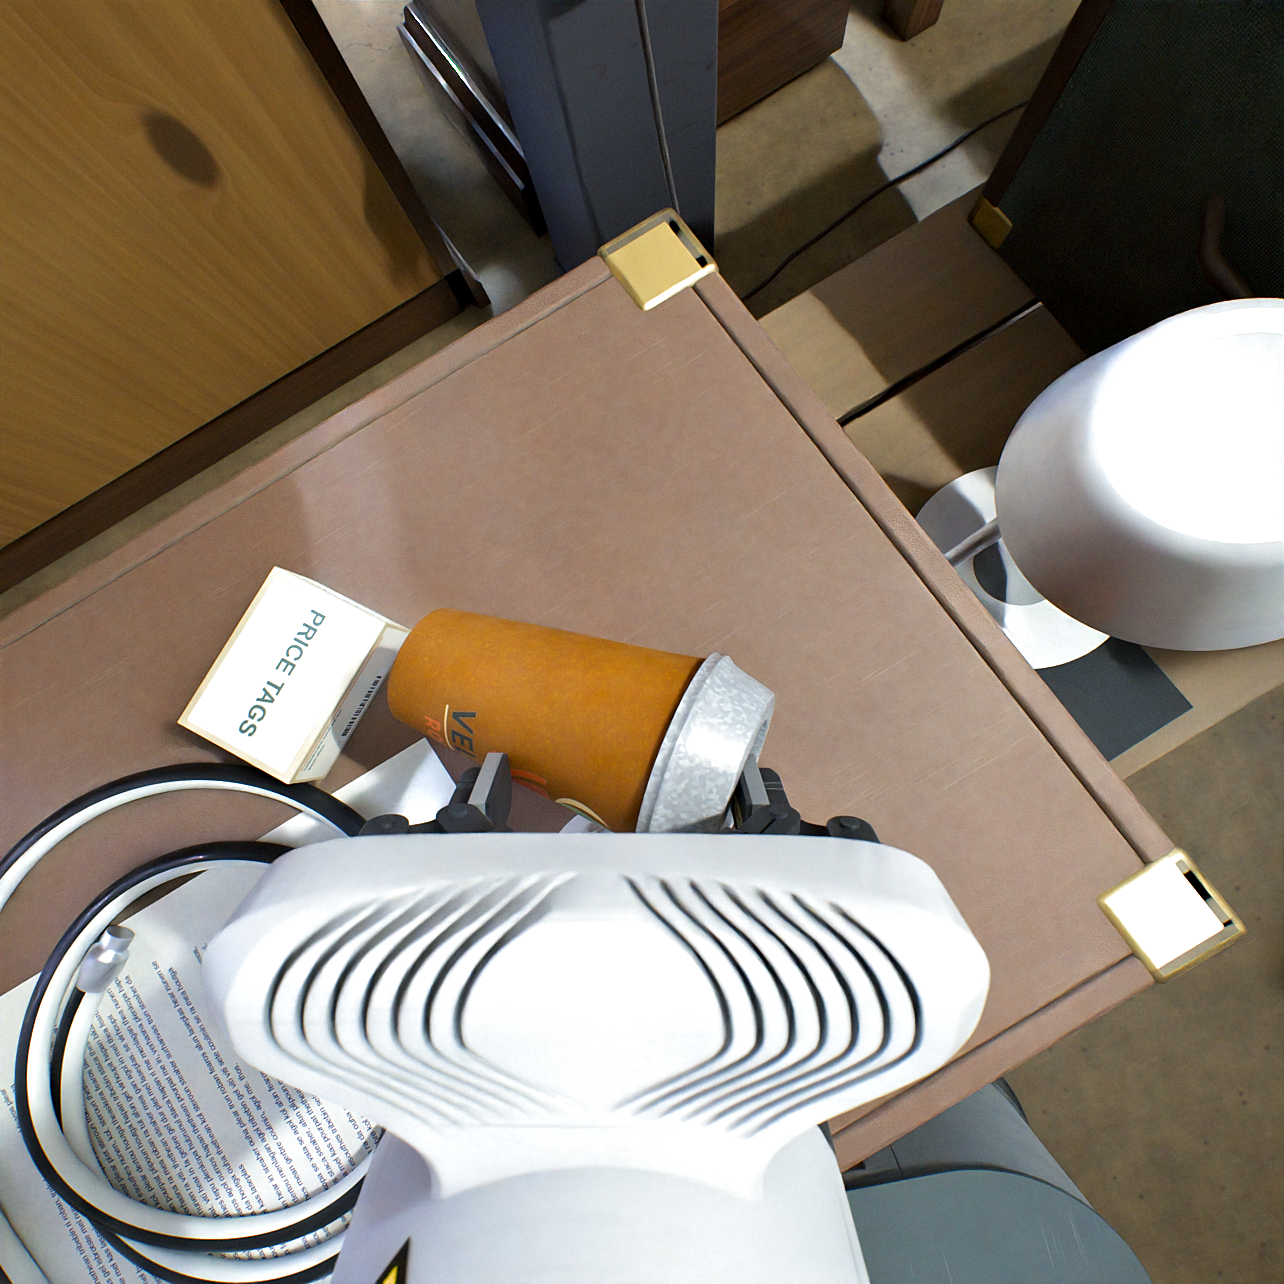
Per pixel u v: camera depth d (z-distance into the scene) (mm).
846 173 1079
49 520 1015
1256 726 943
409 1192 104
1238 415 365
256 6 606
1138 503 375
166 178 688
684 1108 97
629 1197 95
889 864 102
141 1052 378
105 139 632
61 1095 366
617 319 409
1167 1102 897
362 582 401
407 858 101
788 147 1091
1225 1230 876
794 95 1101
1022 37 1085
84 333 783
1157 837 355
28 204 645
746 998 90
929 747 368
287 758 356
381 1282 94
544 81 656
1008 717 367
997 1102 791
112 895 377
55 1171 350
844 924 92
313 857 103
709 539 389
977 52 1088
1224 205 528
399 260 928
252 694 361
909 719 370
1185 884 349
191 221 738
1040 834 359
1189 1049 902
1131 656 695
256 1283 348
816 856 102
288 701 359
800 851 102
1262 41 452
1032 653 685
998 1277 621
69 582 414
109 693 404
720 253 1079
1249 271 544
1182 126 522
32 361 779
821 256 1066
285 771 355
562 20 583
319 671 360
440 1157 98
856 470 388
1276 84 459
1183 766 943
